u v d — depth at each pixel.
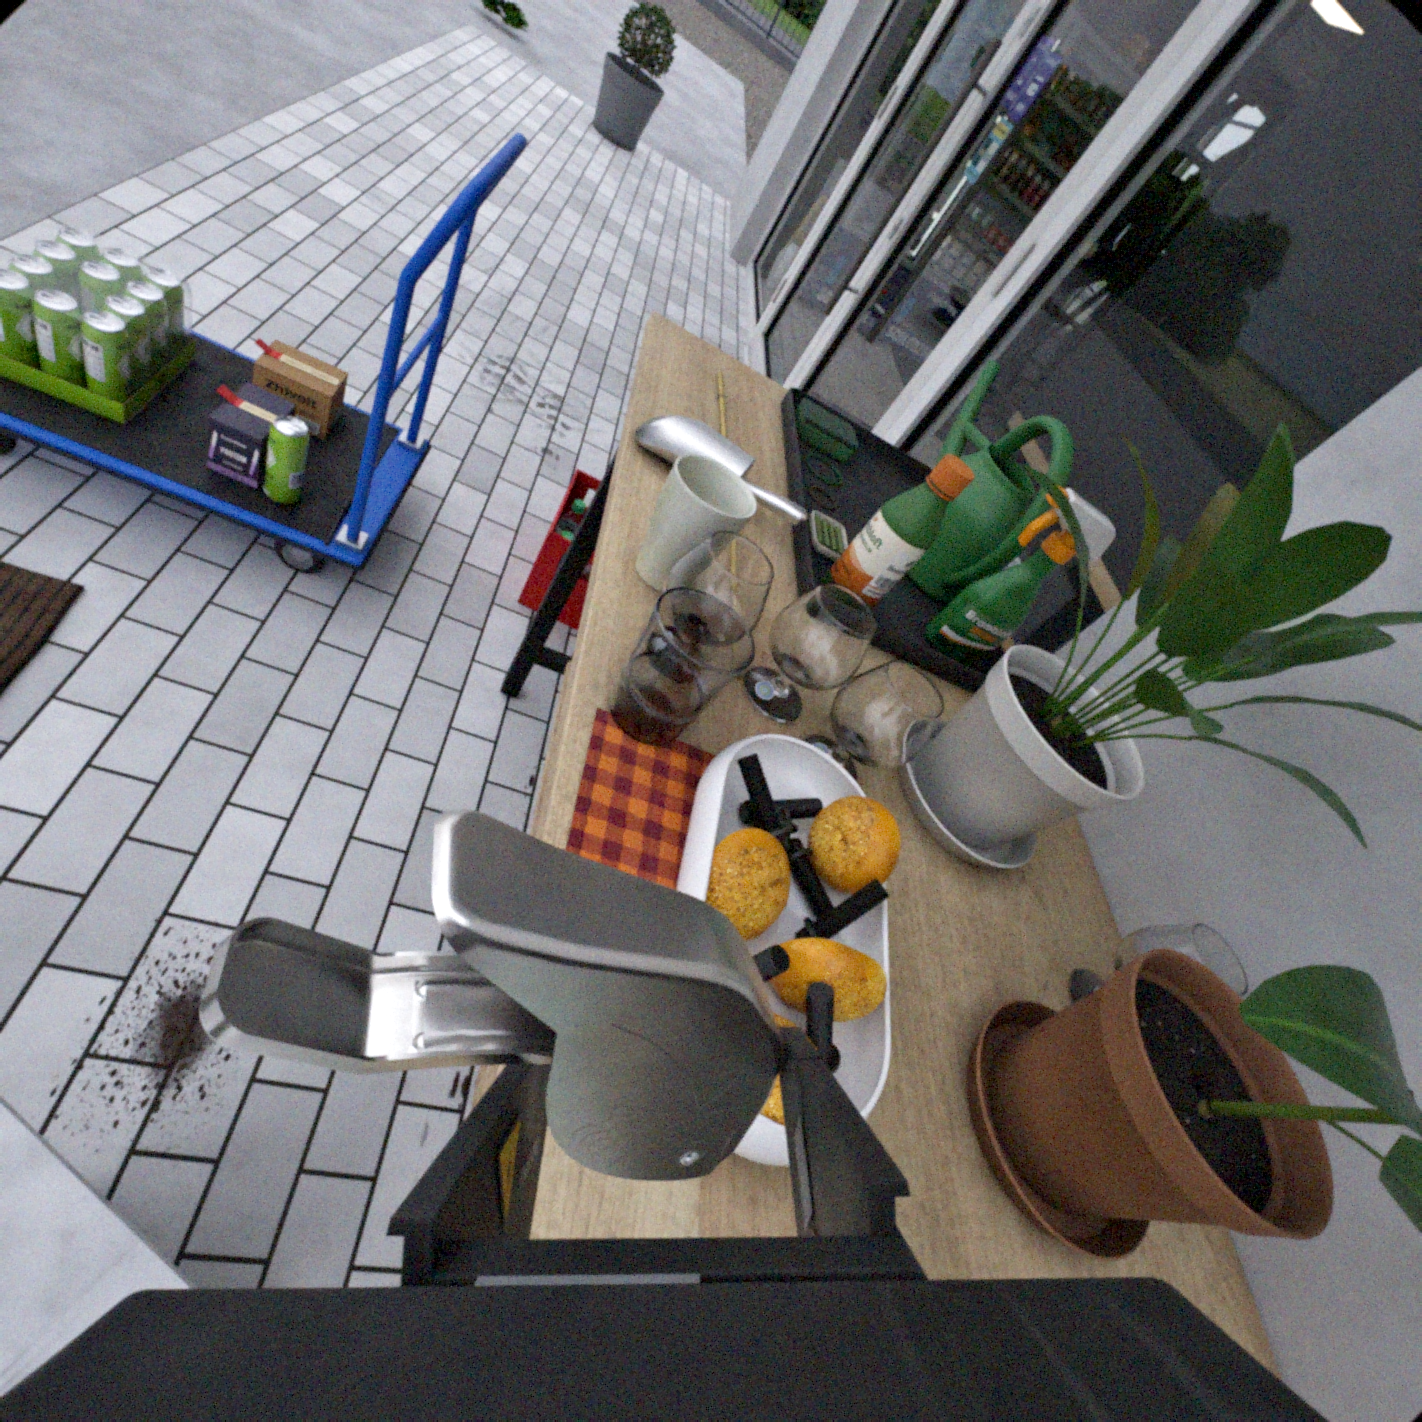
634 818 0.511
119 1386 0.052
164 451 1.353
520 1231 0.117
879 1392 0.053
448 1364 0.055
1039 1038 0.500
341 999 0.114
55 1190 0.277
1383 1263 0.486
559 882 0.106
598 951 0.102
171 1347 0.057
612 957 0.103
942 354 1.769
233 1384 0.053
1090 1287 0.066
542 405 2.387
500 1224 0.103
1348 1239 0.507
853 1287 0.066
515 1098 0.111
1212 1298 0.519
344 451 1.589
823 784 0.594
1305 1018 0.311
